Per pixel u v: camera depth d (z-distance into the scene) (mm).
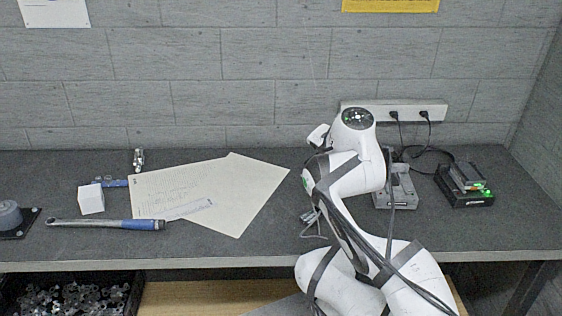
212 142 1733
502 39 1527
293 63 1548
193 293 1968
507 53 1559
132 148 1734
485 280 2002
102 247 1269
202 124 1682
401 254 726
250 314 1299
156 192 1485
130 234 1316
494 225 1370
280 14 1443
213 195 1475
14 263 1221
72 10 1404
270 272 2217
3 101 1589
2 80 1540
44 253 1247
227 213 1400
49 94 1580
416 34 1503
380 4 1434
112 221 1325
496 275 1910
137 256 1242
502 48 1547
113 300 1896
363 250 743
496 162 1666
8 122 1641
